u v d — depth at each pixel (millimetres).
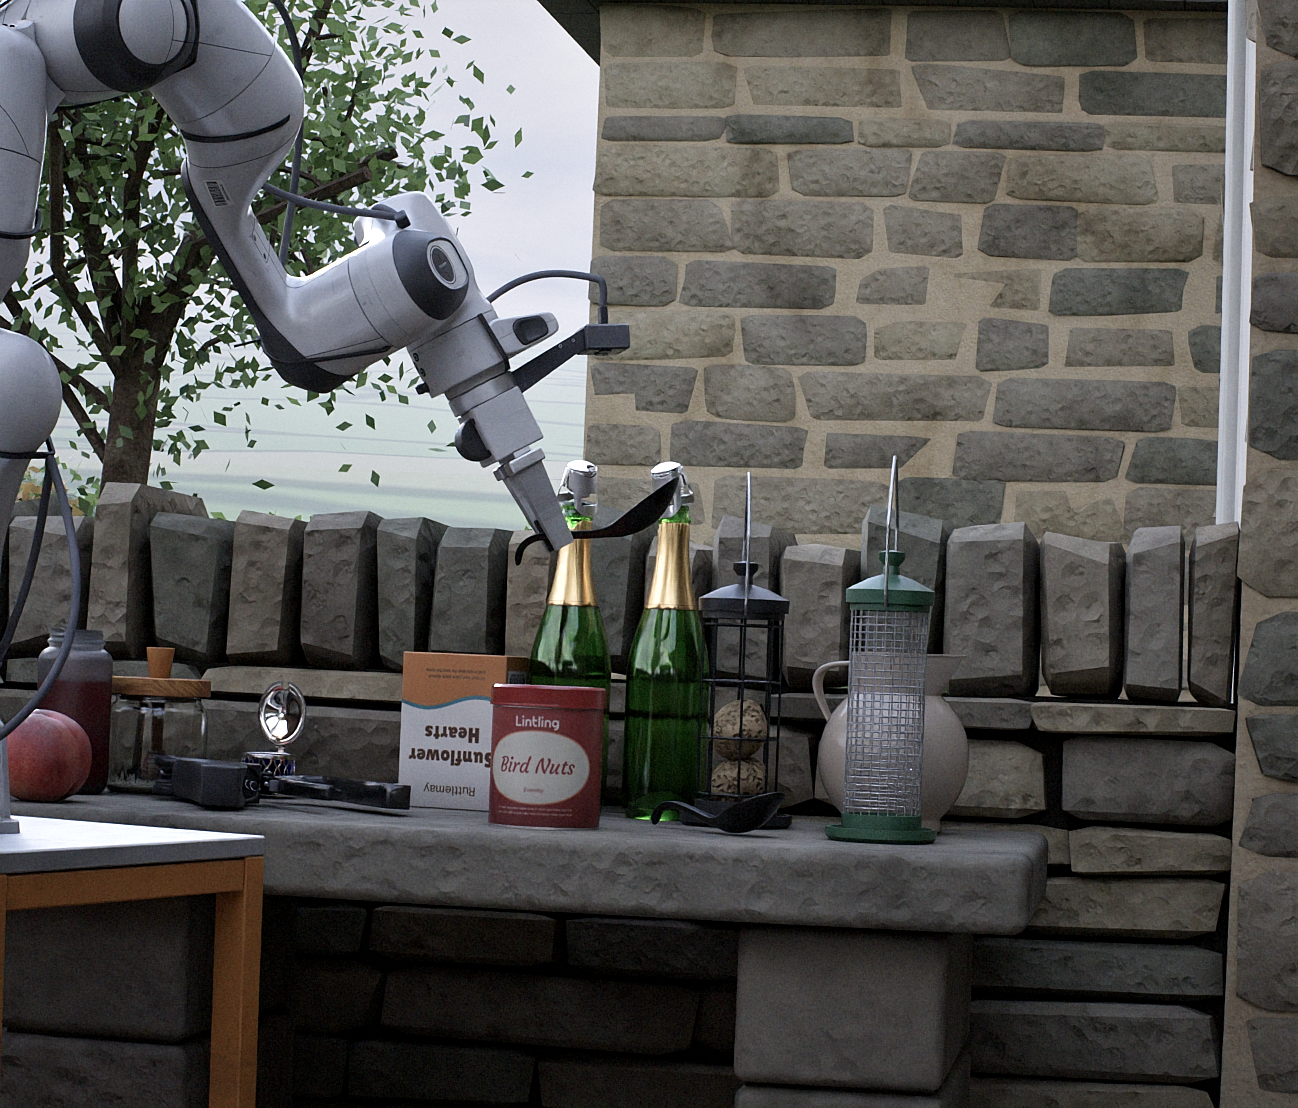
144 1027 2811
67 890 2281
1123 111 7038
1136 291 7012
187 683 3063
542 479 2866
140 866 2372
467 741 3059
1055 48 7062
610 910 2683
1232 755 3093
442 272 2776
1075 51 7055
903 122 7110
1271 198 3106
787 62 7168
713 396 7150
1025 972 3109
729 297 7157
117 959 2818
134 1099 2806
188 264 12382
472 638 3205
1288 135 3096
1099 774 3103
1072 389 7023
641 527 2875
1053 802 3135
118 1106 2808
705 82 7190
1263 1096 3064
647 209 7195
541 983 3183
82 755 2846
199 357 12324
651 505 2863
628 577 3201
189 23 2509
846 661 3005
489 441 2851
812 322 7122
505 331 2861
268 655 3259
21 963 2832
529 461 2856
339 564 3243
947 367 7075
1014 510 7035
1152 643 3099
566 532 2876
